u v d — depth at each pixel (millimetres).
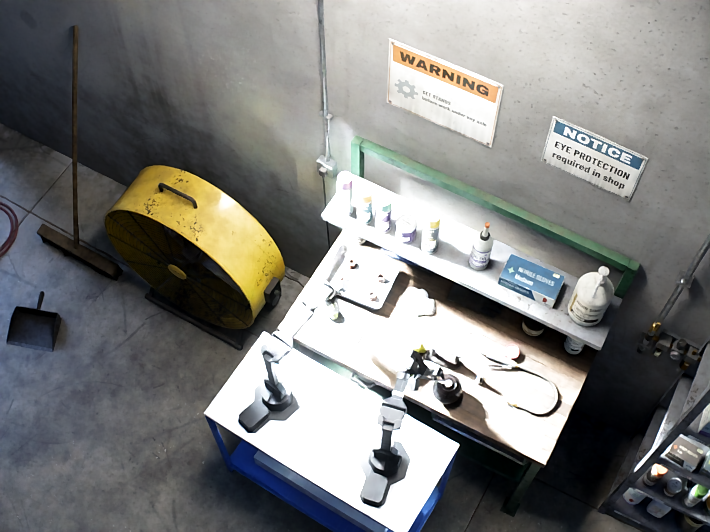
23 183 5420
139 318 4931
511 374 3779
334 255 4030
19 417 4618
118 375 4752
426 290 3992
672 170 2891
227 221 4138
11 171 5470
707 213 2957
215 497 4406
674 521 4192
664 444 3425
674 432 3307
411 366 3431
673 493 3825
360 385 4488
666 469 3748
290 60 3525
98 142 5093
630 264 3362
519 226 3614
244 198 4688
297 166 4150
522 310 3512
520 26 2752
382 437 3367
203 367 4778
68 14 4115
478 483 4440
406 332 3886
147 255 4841
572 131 3003
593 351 3831
